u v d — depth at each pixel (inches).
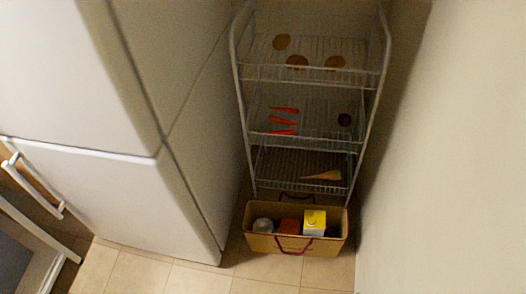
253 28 37.60
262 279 41.28
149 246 40.56
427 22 20.65
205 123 31.78
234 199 47.08
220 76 35.10
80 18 13.10
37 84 17.56
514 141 9.74
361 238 40.46
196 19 26.41
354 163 54.16
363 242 38.62
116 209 31.78
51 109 19.46
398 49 29.50
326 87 45.28
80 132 20.98
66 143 22.76
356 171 40.26
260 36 37.66
